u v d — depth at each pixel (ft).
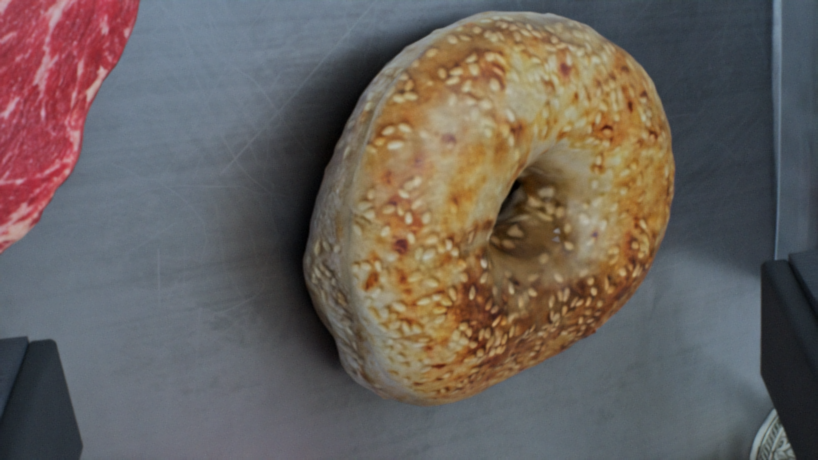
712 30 1.299
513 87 1.000
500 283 1.040
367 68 1.058
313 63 1.026
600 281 1.108
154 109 0.952
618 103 1.071
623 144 1.087
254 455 1.067
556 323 1.090
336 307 1.032
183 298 0.998
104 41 0.878
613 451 1.336
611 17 1.211
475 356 1.037
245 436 1.058
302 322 1.070
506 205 1.123
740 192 1.376
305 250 1.058
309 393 1.089
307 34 1.018
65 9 0.852
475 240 1.004
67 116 0.873
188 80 0.964
